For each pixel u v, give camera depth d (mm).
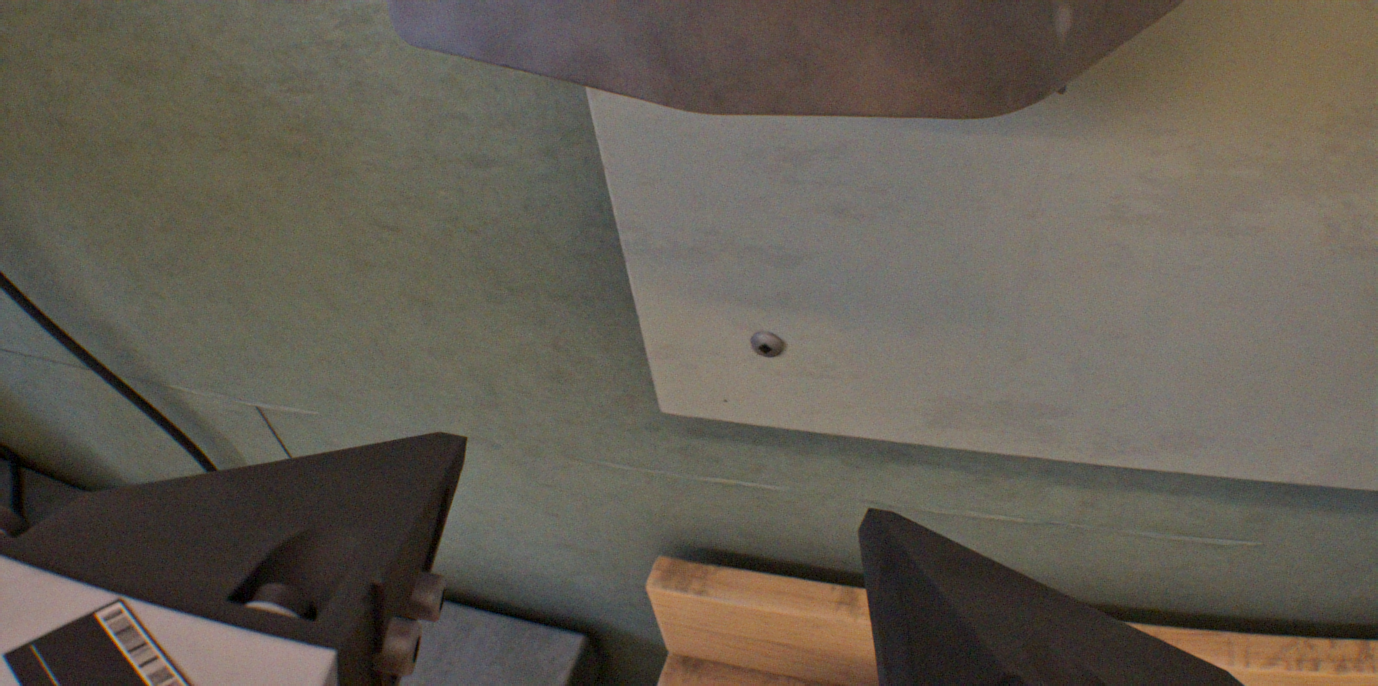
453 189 302
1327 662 306
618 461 388
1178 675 85
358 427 438
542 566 484
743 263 241
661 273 252
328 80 282
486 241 315
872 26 116
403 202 313
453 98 273
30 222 407
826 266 233
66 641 51
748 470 365
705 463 370
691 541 418
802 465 352
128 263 401
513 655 494
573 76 136
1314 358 203
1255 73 161
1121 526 323
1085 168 190
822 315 245
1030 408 247
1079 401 239
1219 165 178
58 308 462
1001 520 342
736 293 249
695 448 365
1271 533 302
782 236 230
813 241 228
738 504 385
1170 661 88
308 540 80
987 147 195
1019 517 337
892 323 240
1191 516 308
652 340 273
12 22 304
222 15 274
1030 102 116
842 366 257
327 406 432
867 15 115
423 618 99
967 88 118
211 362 441
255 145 314
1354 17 143
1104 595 358
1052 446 255
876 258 226
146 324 437
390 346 378
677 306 259
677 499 396
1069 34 108
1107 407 238
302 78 285
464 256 324
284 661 56
